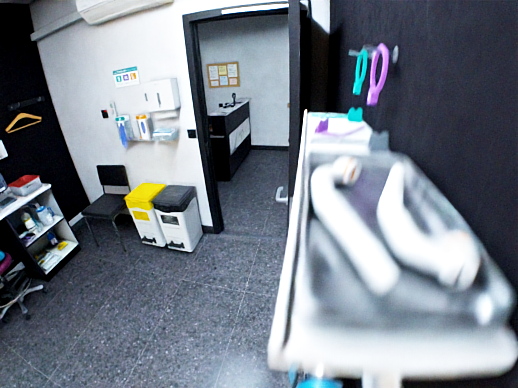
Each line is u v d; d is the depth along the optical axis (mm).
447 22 162
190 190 2180
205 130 2007
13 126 1766
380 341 105
